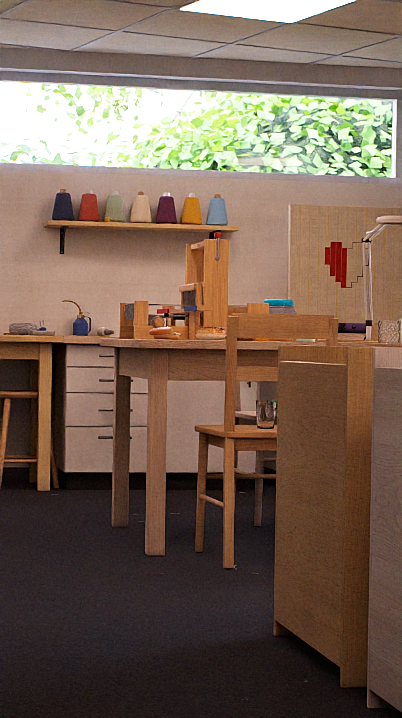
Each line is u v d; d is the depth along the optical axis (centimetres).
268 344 550.9
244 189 850.3
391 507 311.7
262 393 843.4
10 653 374.8
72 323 833.3
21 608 437.5
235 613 435.3
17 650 378.6
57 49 826.1
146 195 839.9
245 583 489.7
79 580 490.0
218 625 416.4
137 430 783.3
